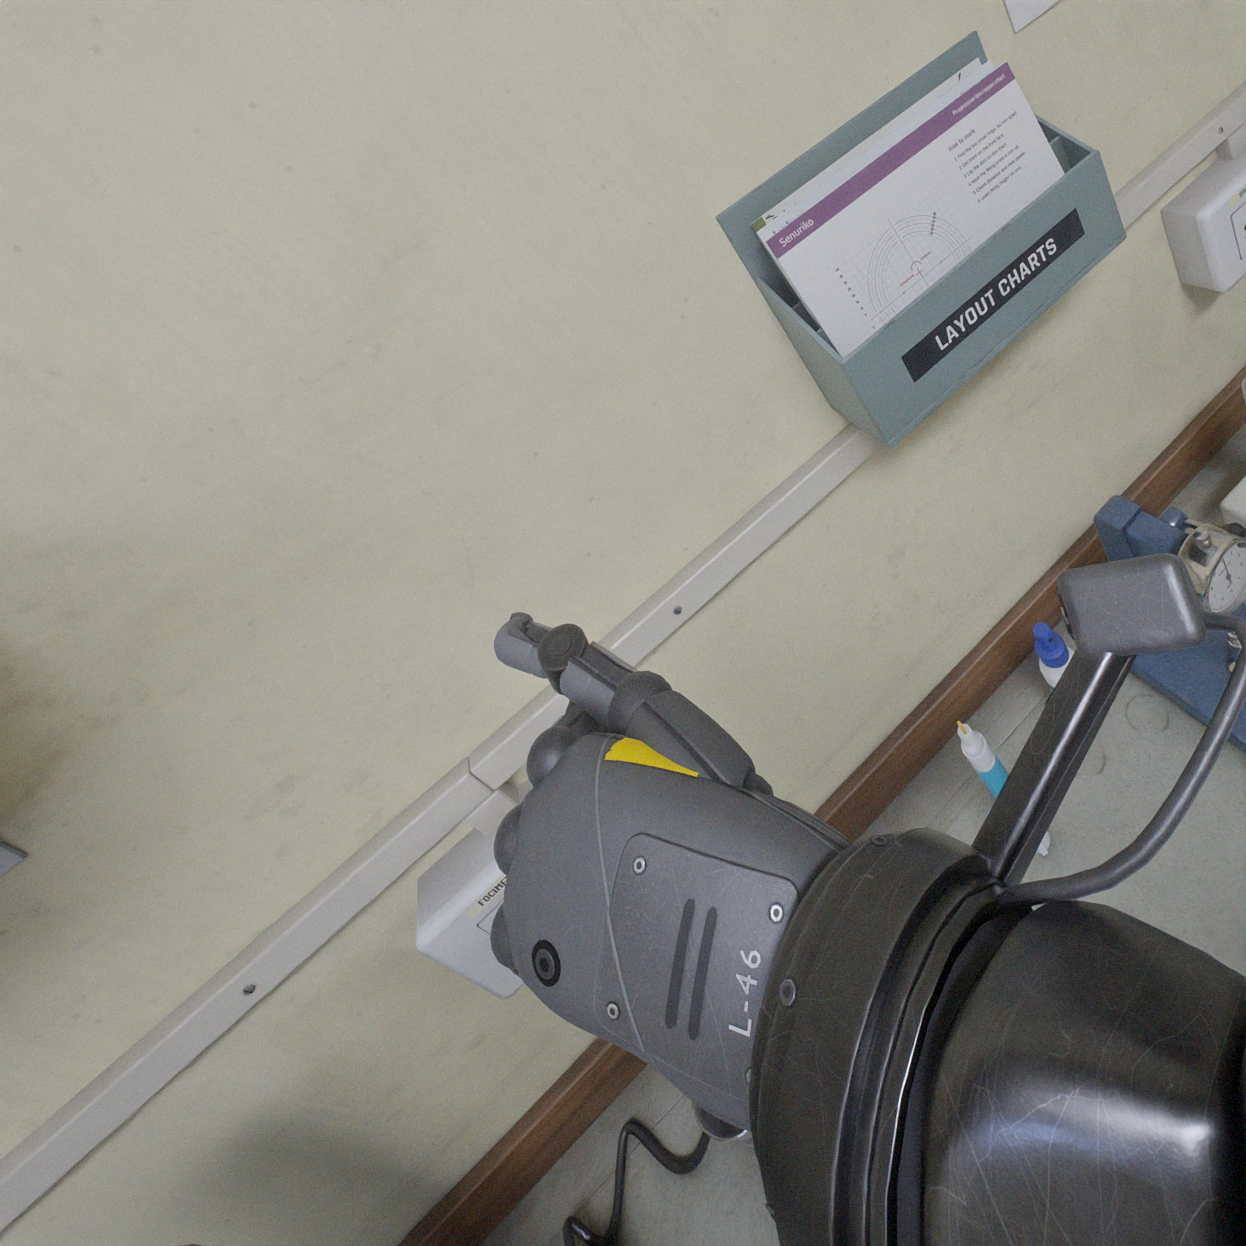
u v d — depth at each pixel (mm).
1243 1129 89
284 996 417
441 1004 465
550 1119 508
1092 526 668
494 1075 495
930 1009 115
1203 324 690
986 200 467
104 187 310
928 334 437
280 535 368
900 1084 104
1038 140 480
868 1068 107
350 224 354
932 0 479
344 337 362
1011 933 117
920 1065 107
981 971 111
